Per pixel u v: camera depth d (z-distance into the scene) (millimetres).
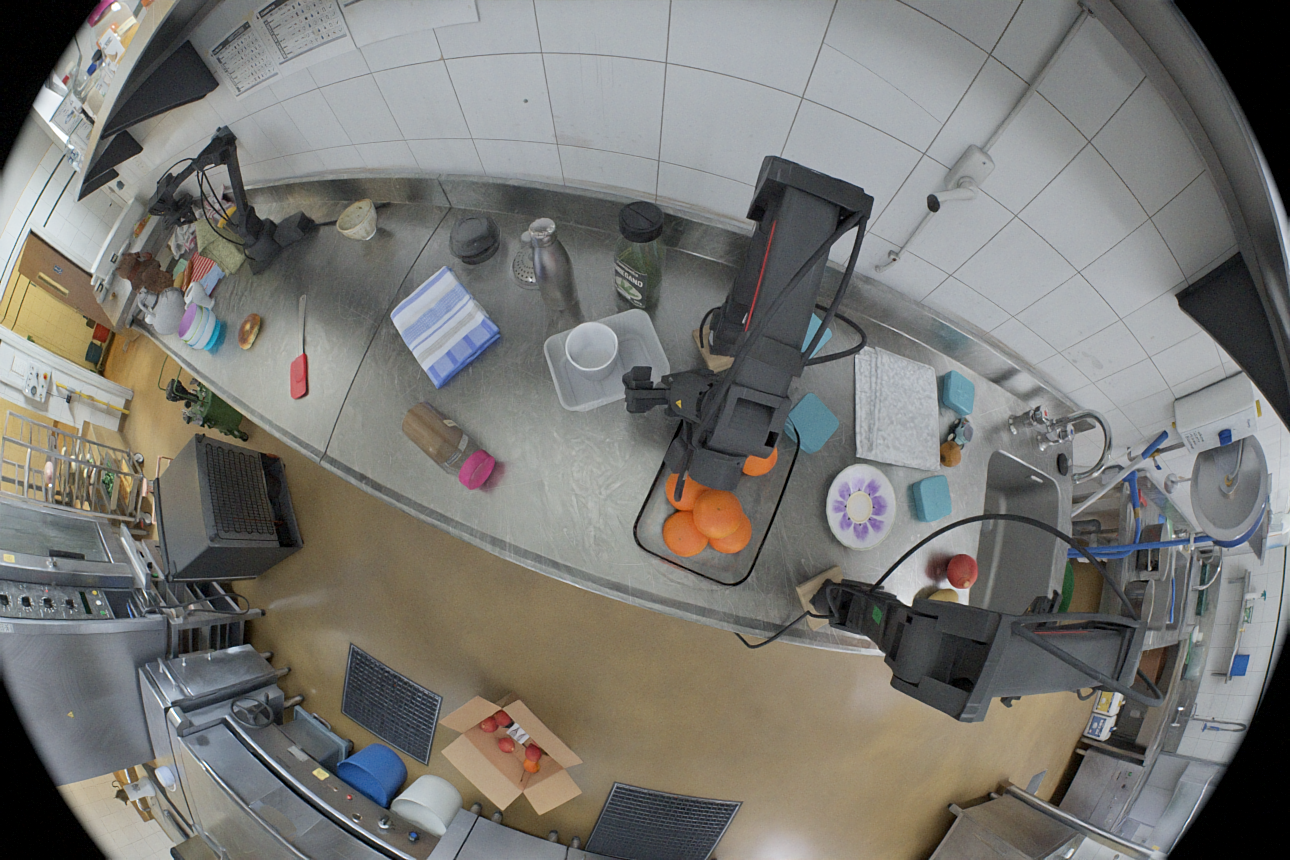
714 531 529
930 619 240
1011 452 667
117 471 998
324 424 662
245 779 479
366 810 723
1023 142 250
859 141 410
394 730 1238
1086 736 969
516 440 661
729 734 1284
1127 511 617
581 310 722
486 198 745
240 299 750
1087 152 180
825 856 1041
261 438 1549
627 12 323
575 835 1126
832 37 276
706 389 451
